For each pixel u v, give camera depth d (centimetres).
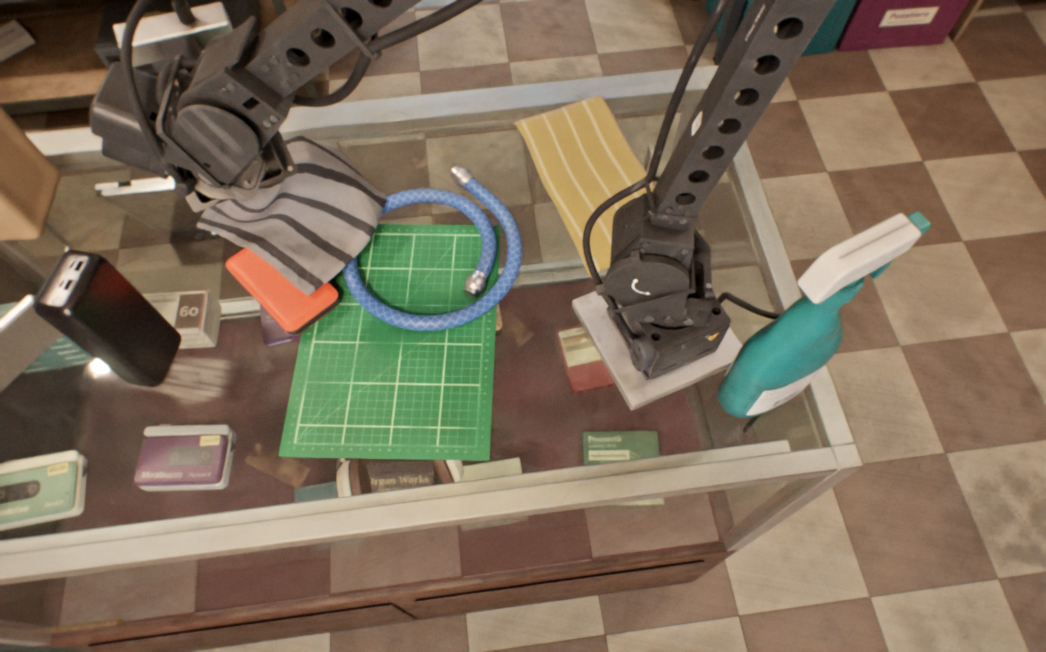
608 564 113.7
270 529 69.4
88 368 130.0
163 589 111.7
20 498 92.1
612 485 71.3
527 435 123.4
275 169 67.1
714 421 174.3
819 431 75.5
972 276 193.5
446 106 95.3
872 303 189.7
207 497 118.4
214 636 122.0
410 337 77.9
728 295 77.2
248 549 69.3
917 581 156.9
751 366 64.6
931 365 181.2
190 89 47.6
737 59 43.5
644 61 232.2
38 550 68.5
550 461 121.2
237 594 111.3
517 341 131.9
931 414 175.0
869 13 220.5
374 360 76.6
